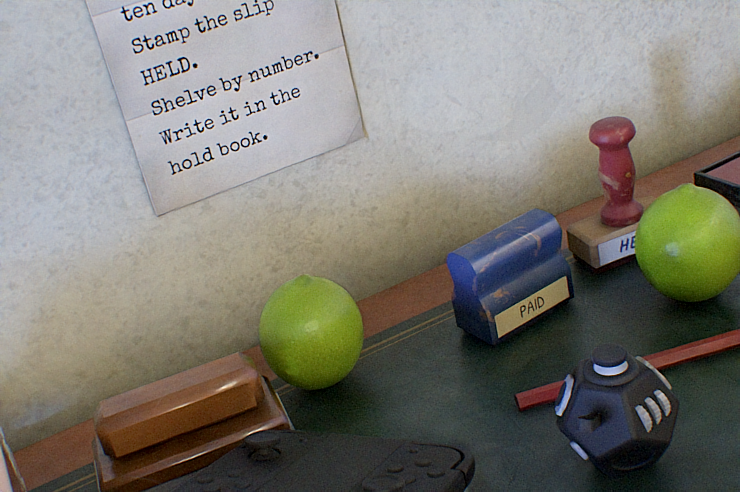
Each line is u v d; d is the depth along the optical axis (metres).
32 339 0.594
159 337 0.627
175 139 0.592
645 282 0.597
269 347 0.547
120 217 0.594
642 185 0.703
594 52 0.697
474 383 0.547
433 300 0.629
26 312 0.588
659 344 0.544
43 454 0.574
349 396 0.560
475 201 0.693
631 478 0.463
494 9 0.655
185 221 0.611
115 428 0.500
